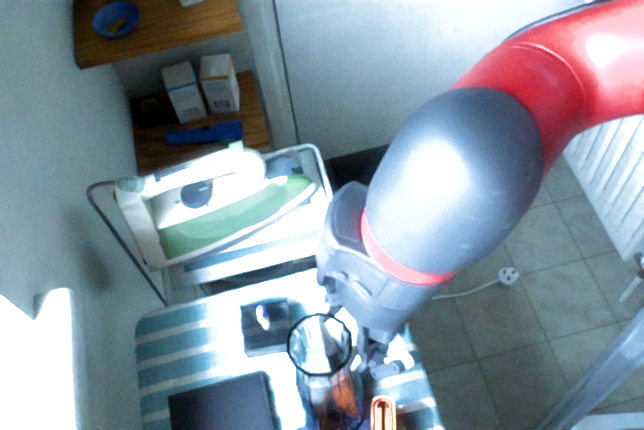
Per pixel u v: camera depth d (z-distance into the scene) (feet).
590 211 6.272
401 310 1.608
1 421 2.036
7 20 2.682
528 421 5.314
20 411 2.047
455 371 5.589
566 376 5.474
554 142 1.300
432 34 5.056
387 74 5.319
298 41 4.791
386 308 1.629
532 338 5.673
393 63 5.227
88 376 2.592
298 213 3.188
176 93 4.427
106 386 2.775
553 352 5.591
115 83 4.527
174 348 2.824
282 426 2.601
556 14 1.433
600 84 1.376
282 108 5.297
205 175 2.793
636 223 5.057
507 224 1.230
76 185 3.058
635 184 4.909
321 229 1.569
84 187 3.178
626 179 5.082
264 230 3.157
